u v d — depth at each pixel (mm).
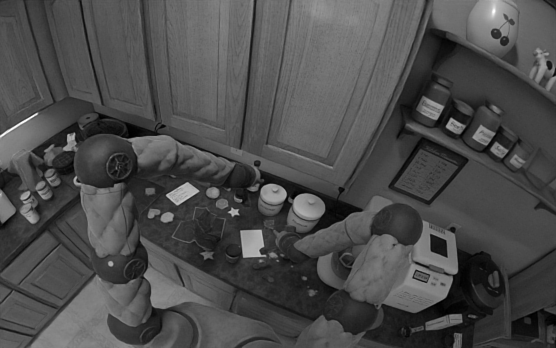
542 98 312
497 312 552
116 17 658
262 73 586
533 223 520
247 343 511
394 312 773
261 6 471
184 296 1666
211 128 820
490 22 261
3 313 896
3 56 740
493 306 481
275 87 599
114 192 325
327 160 673
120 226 338
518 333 454
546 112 320
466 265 678
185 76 715
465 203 741
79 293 1585
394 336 690
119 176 322
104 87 960
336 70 483
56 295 1311
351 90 496
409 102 671
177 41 633
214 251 1029
